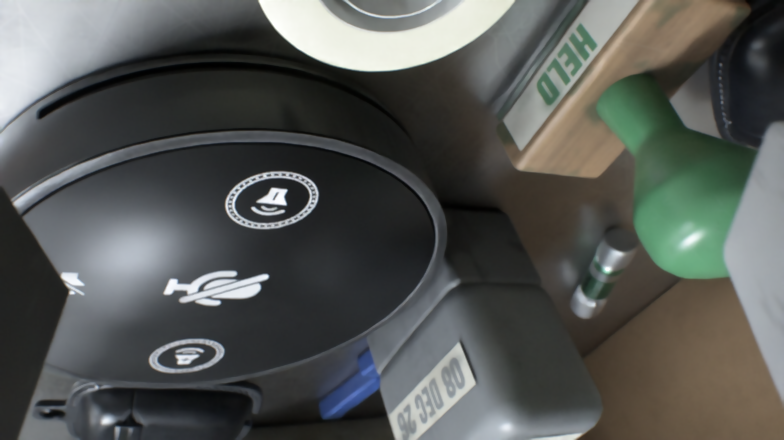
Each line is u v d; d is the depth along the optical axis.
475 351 0.194
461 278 0.208
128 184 0.145
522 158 0.186
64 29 0.144
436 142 0.203
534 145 0.182
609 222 0.267
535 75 0.183
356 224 0.177
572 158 0.190
